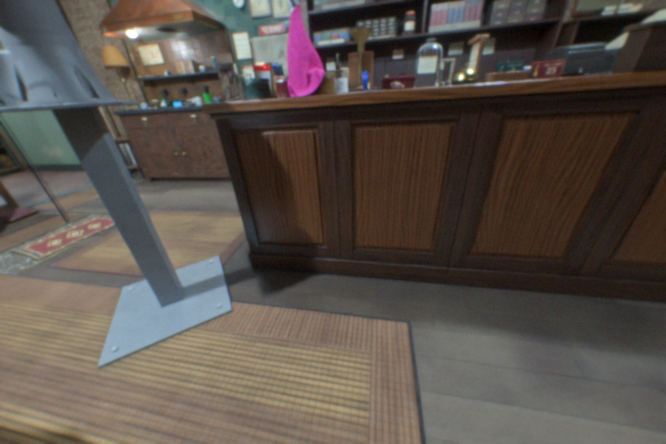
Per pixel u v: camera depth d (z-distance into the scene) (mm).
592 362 851
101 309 1223
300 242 1313
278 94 1048
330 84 987
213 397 825
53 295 1341
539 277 1103
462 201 1021
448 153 952
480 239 1090
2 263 1686
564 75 801
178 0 2233
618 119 793
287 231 1284
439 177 995
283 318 1100
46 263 1642
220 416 774
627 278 1039
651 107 761
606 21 1927
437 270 1195
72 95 737
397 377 844
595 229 969
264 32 2607
